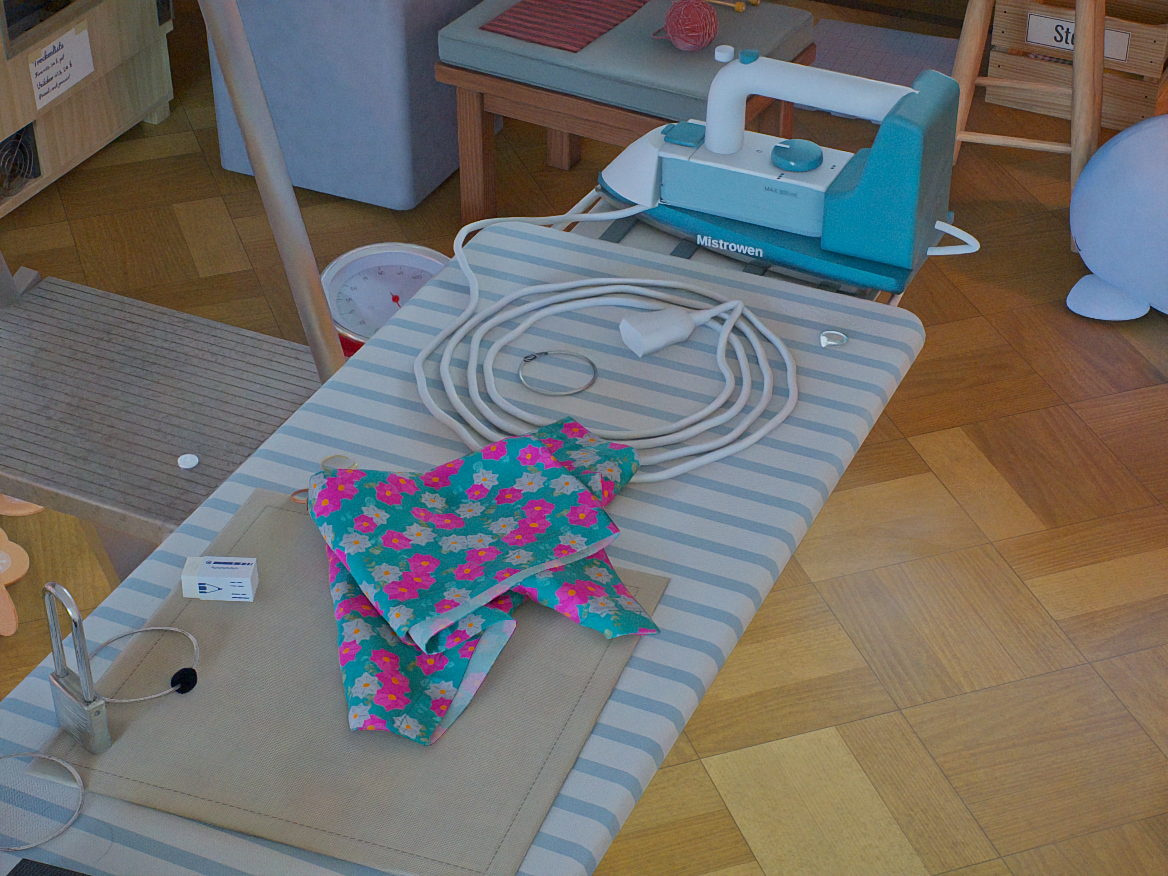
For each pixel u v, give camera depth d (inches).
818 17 164.30
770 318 61.92
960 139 134.05
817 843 93.87
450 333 61.15
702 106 122.31
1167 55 145.51
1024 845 93.71
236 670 49.48
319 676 49.30
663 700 48.67
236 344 69.66
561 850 44.91
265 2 134.72
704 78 123.77
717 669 50.06
